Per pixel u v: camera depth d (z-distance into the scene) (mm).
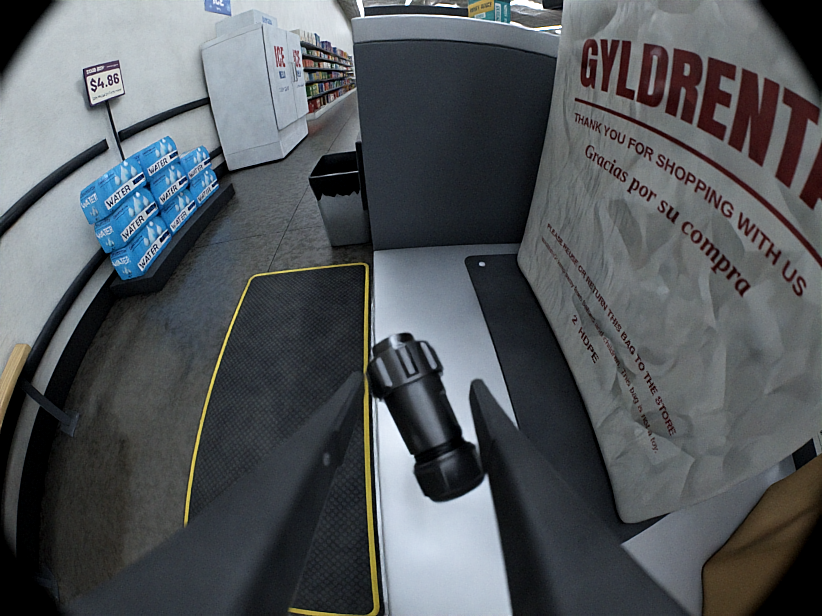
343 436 75
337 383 838
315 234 1454
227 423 727
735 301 65
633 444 134
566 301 226
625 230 139
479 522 153
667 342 112
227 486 589
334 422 73
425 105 239
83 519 328
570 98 158
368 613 384
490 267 330
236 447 676
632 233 133
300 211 1666
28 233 436
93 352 894
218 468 622
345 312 1041
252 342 950
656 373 121
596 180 158
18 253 382
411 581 125
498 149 277
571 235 206
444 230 353
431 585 123
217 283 1215
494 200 325
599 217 163
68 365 732
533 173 299
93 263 960
